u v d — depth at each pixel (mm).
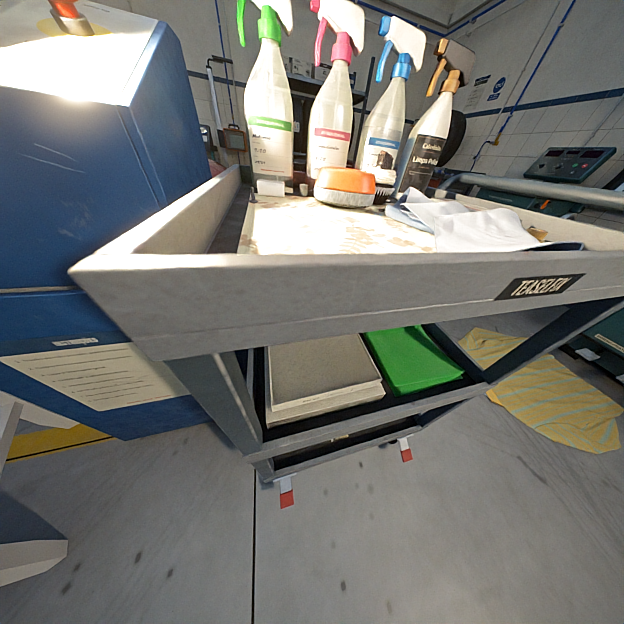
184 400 540
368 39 2520
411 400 384
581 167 1465
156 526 527
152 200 234
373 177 288
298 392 324
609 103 1477
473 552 553
